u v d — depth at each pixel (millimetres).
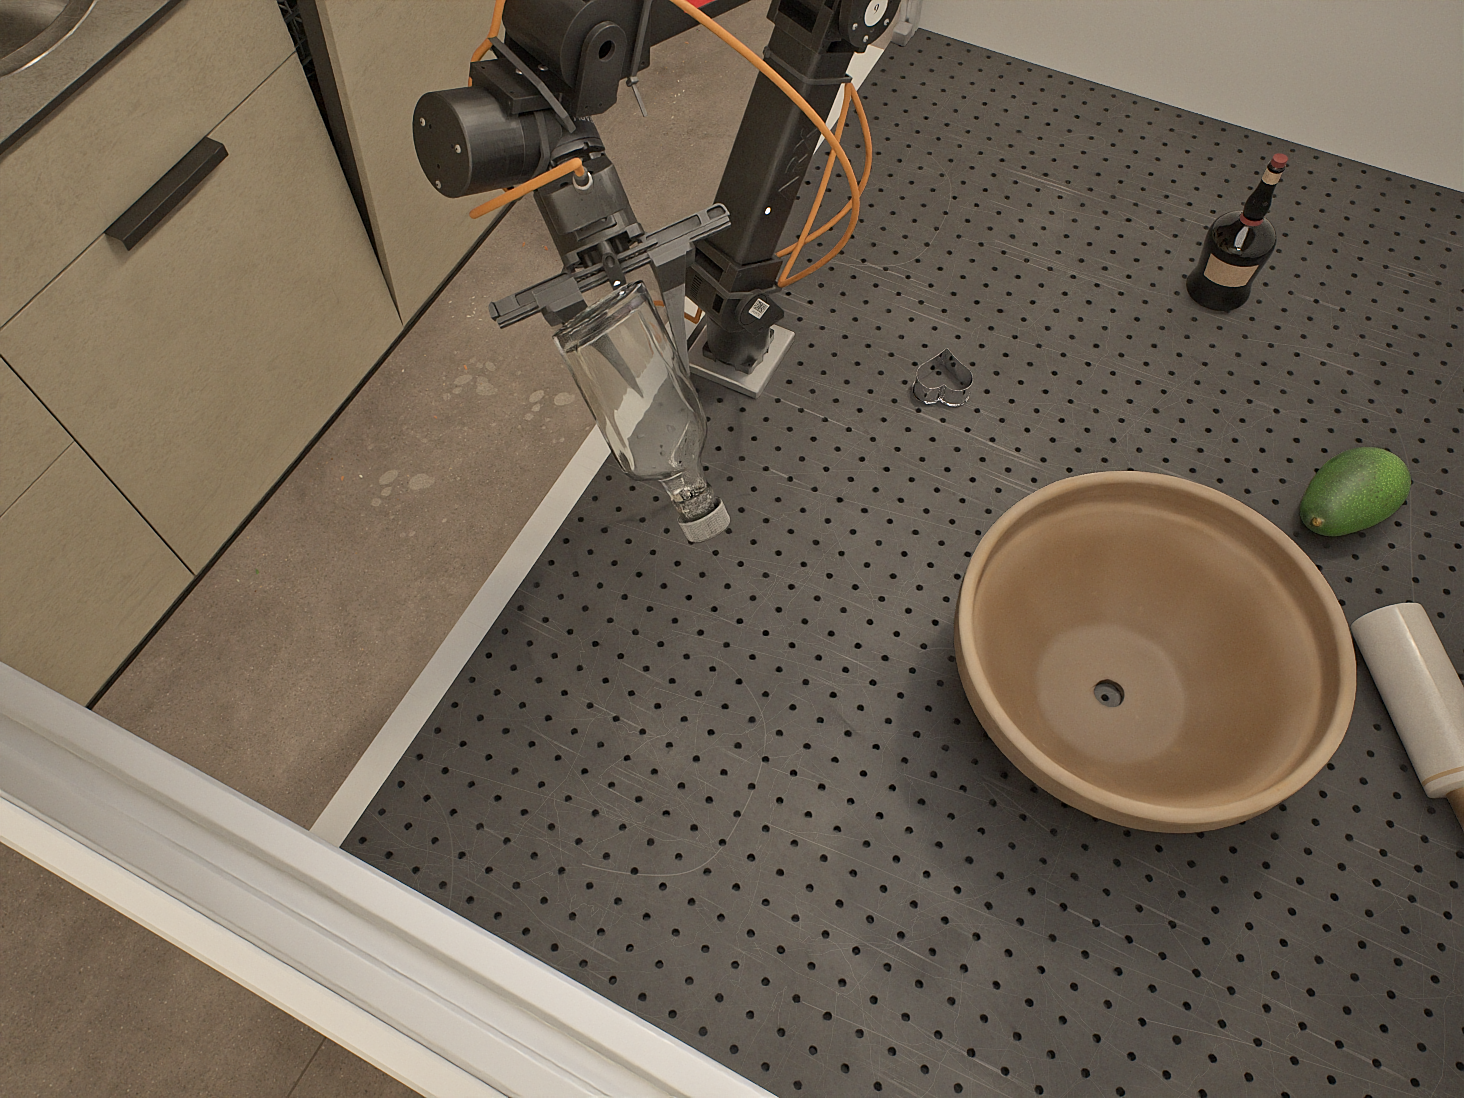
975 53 1361
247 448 1915
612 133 2604
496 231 2458
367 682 1945
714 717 953
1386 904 876
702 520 773
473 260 2417
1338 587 1009
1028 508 903
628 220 756
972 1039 831
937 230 1229
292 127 1719
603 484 1068
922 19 1374
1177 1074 819
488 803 919
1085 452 1081
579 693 965
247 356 1826
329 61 1665
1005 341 1148
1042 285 1187
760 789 922
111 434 1638
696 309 1176
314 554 2069
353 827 910
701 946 863
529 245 2437
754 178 942
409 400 2238
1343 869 893
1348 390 1114
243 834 208
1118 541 954
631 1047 190
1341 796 917
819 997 845
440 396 2242
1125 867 890
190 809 210
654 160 2561
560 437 2192
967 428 1098
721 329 1070
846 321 1162
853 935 866
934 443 1088
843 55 887
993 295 1177
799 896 881
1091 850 897
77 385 1551
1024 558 936
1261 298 1172
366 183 1860
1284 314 1161
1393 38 1152
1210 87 1275
